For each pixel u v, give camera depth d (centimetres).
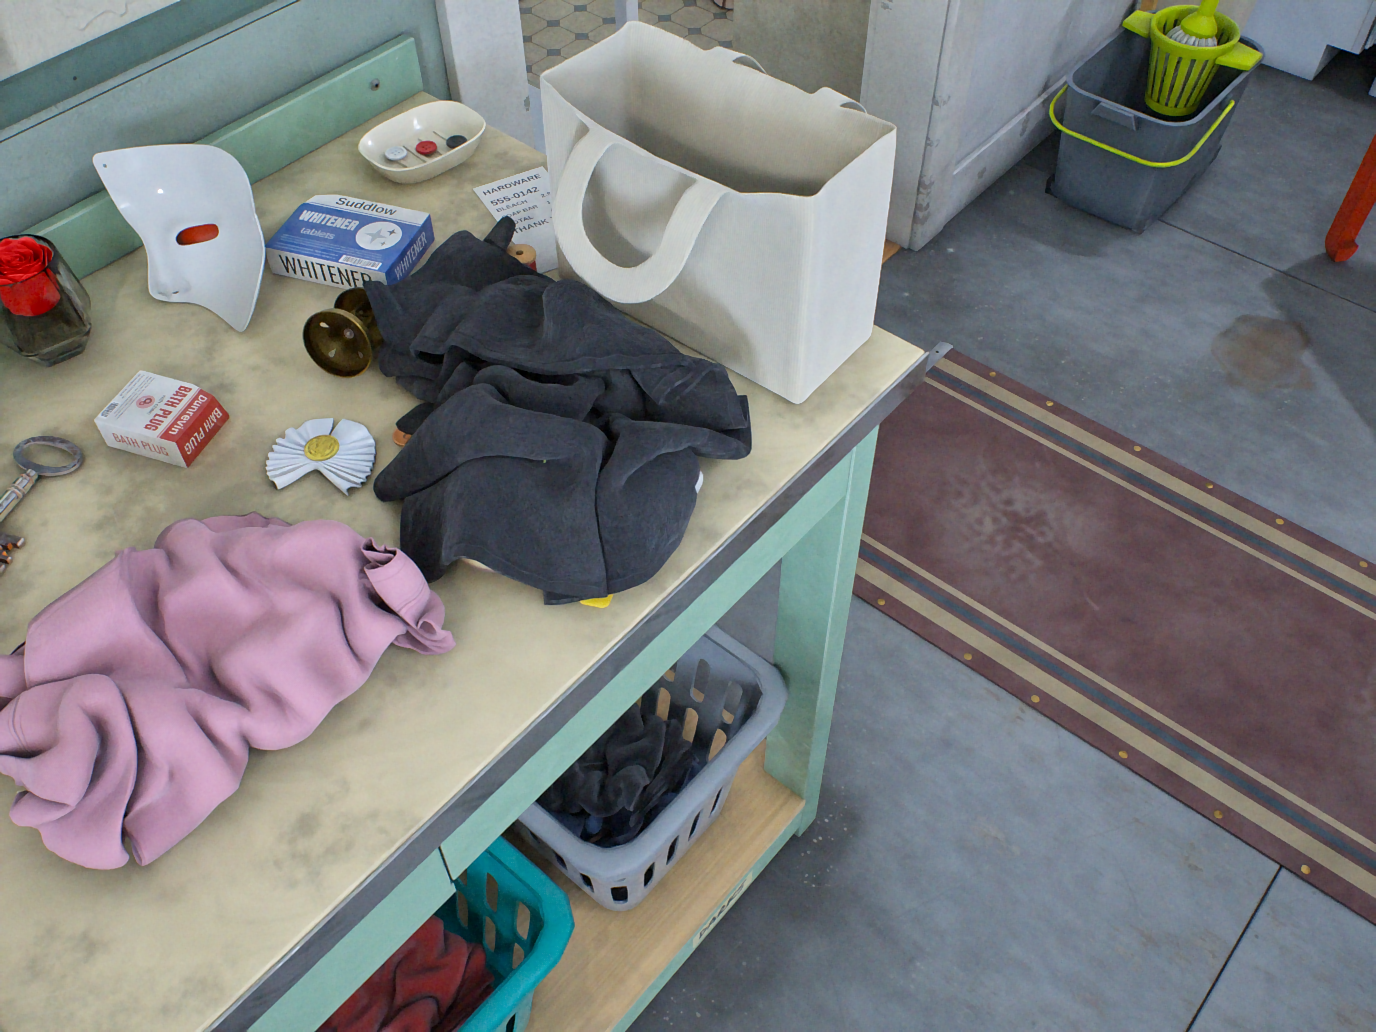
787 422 98.6
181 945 71.6
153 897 73.5
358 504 93.3
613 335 90.4
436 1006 130.8
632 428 87.1
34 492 94.3
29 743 72.6
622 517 84.6
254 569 80.3
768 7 259.0
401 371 99.7
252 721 75.7
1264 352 235.2
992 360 234.4
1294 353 235.1
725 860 157.7
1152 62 258.8
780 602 136.3
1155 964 160.3
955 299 245.9
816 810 171.7
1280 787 176.0
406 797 77.6
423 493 89.8
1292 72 298.7
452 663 84.0
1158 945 161.9
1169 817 173.6
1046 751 180.5
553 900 126.5
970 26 222.4
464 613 86.7
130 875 74.4
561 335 91.6
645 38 101.0
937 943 162.3
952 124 237.5
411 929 90.2
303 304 108.3
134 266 111.8
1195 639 192.5
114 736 72.3
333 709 81.7
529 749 82.2
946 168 245.8
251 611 79.1
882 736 182.3
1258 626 194.0
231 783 74.8
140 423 94.7
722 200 91.9
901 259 254.1
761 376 100.3
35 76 99.7
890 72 232.1
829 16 250.0
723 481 94.5
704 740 160.0
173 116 111.5
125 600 75.6
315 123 121.8
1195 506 210.1
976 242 257.6
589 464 85.2
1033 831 172.4
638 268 90.2
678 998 157.9
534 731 81.4
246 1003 70.1
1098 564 202.2
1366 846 170.2
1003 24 237.4
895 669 189.8
